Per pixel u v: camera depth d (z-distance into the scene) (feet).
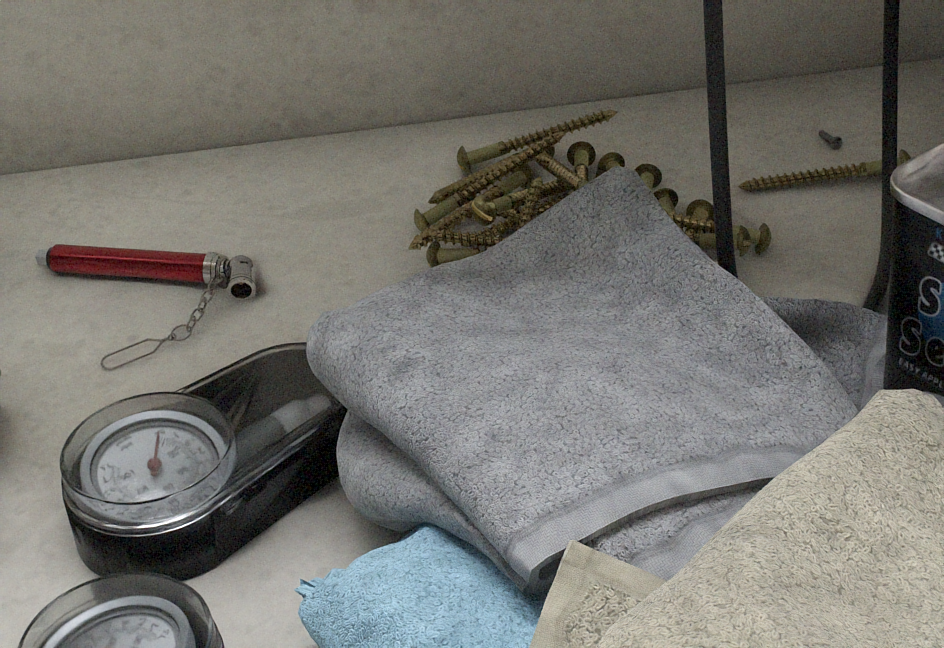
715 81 1.927
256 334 2.430
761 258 2.463
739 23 2.800
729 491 1.853
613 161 2.618
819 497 1.778
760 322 2.004
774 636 1.620
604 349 1.979
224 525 2.061
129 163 2.821
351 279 2.513
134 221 2.684
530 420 1.876
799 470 1.807
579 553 1.758
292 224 2.638
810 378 1.986
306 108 2.820
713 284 2.028
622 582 1.753
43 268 2.606
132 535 2.017
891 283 1.998
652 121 2.778
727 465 1.861
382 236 2.591
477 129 2.806
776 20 2.803
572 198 2.190
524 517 1.791
